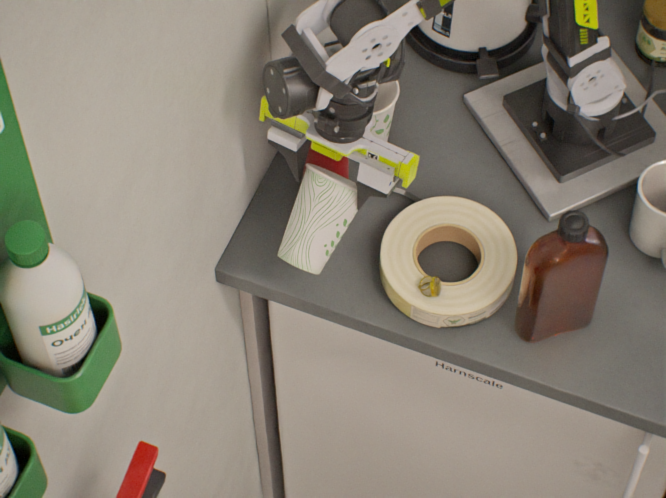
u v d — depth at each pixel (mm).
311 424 2255
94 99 1384
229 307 2017
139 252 1626
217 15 1617
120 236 1558
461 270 1892
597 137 1961
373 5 1602
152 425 1864
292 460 2387
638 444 1928
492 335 1843
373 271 1893
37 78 1260
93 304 1357
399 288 1834
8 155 1236
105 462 1740
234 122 1788
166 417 1908
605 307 1861
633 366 1818
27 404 1465
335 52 1660
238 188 1886
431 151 1989
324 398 2170
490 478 2168
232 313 2040
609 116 1921
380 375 2049
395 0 1596
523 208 1940
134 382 1747
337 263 1899
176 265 1756
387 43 1607
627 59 2068
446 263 1898
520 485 2149
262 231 1926
